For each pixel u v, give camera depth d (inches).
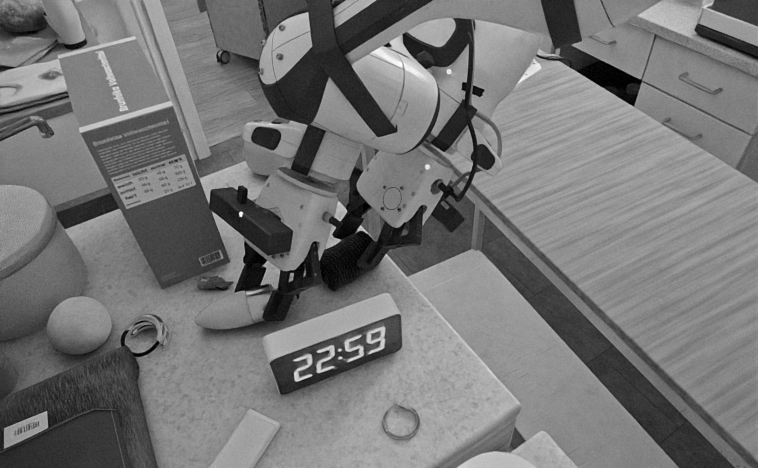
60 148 52.91
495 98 25.15
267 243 22.22
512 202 36.01
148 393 24.55
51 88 50.54
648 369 27.98
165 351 26.10
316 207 24.05
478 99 24.77
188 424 23.43
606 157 38.99
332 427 23.09
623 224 34.17
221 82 123.45
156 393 24.53
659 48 58.91
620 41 62.66
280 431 23.05
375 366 25.09
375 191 27.32
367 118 19.76
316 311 27.46
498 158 25.89
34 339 26.88
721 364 27.01
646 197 35.85
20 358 26.13
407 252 84.12
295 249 24.15
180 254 28.05
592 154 39.30
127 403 22.58
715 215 34.41
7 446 21.08
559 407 54.75
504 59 24.08
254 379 24.85
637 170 37.83
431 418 23.20
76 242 31.64
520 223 34.59
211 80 124.27
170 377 25.09
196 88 121.98
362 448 22.40
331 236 31.20
